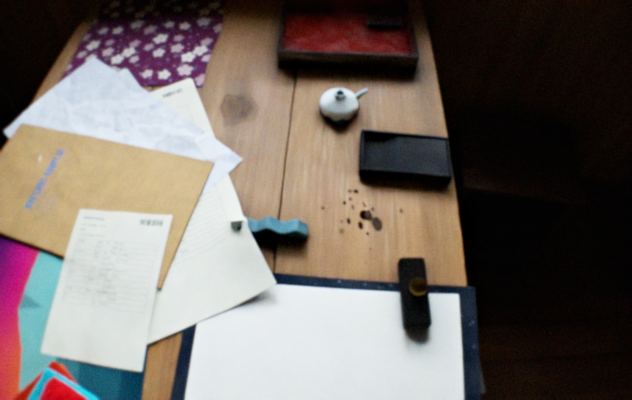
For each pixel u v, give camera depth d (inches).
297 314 19.75
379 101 27.42
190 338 18.93
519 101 44.98
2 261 20.42
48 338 18.35
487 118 42.94
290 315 19.71
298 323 19.51
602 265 51.84
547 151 40.90
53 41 39.53
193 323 19.28
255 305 19.91
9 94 43.64
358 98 26.07
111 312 19.33
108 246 21.05
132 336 18.80
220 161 24.47
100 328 18.83
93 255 20.77
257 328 19.31
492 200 47.38
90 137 24.90
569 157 40.61
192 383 17.77
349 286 20.61
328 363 18.54
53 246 20.90
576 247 53.31
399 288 20.34
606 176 55.94
